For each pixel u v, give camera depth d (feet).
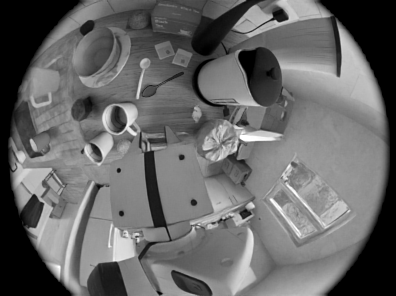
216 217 3.950
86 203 2.442
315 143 1.736
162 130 1.035
